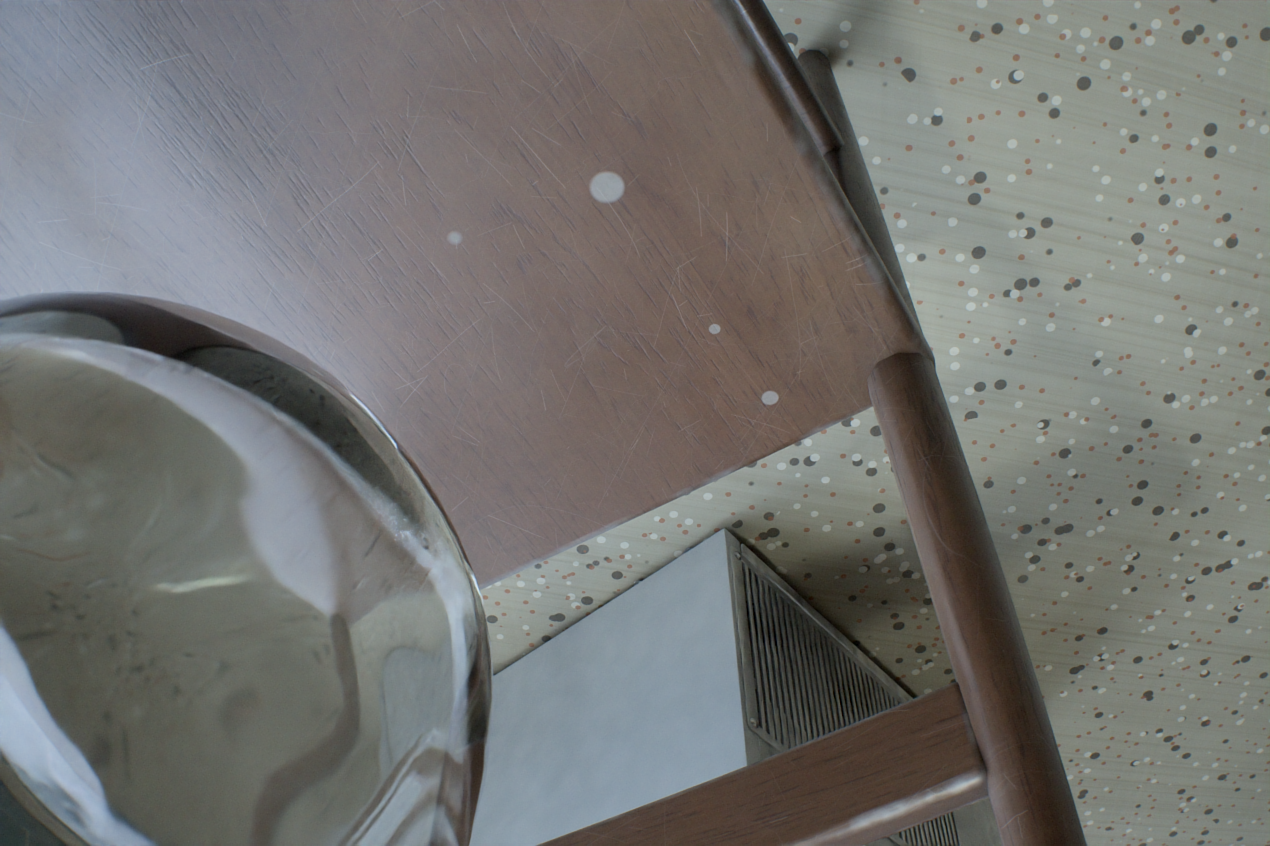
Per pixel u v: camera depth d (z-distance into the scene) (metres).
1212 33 1.002
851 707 1.371
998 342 1.177
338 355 0.626
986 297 1.150
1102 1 0.989
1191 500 1.290
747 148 0.567
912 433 0.593
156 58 0.536
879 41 1.011
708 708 1.129
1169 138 1.058
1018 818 0.454
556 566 1.326
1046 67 1.023
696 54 0.542
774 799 0.519
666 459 0.665
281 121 0.555
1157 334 1.173
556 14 0.531
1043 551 1.325
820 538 1.309
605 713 1.223
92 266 0.594
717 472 0.671
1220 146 1.062
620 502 0.681
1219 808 1.595
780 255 0.598
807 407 0.648
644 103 0.555
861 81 1.031
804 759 0.526
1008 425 1.232
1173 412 1.225
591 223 0.588
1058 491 1.280
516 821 1.211
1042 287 1.144
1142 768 1.538
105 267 0.595
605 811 1.135
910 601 1.362
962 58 1.019
